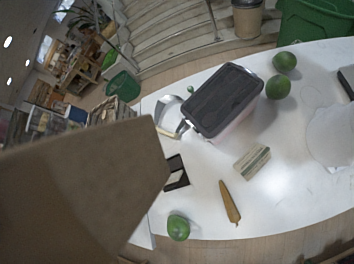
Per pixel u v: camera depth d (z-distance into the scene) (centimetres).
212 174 31.6
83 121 187.5
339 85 17.9
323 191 16.7
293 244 55.5
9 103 252.5
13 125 180.6
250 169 23.4
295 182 21.2
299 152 22.3
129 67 165.0
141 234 35.9
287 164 23.3
